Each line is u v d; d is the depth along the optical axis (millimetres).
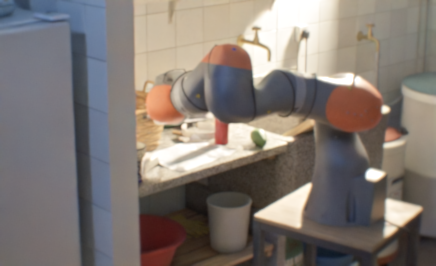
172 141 3101
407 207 2680
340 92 2426
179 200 3605
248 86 2304
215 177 3443
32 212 2321
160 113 2617
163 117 2626
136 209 2503
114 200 2438
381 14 4346
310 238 2518
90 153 2466
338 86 2436
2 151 2217
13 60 2187
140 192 2649
